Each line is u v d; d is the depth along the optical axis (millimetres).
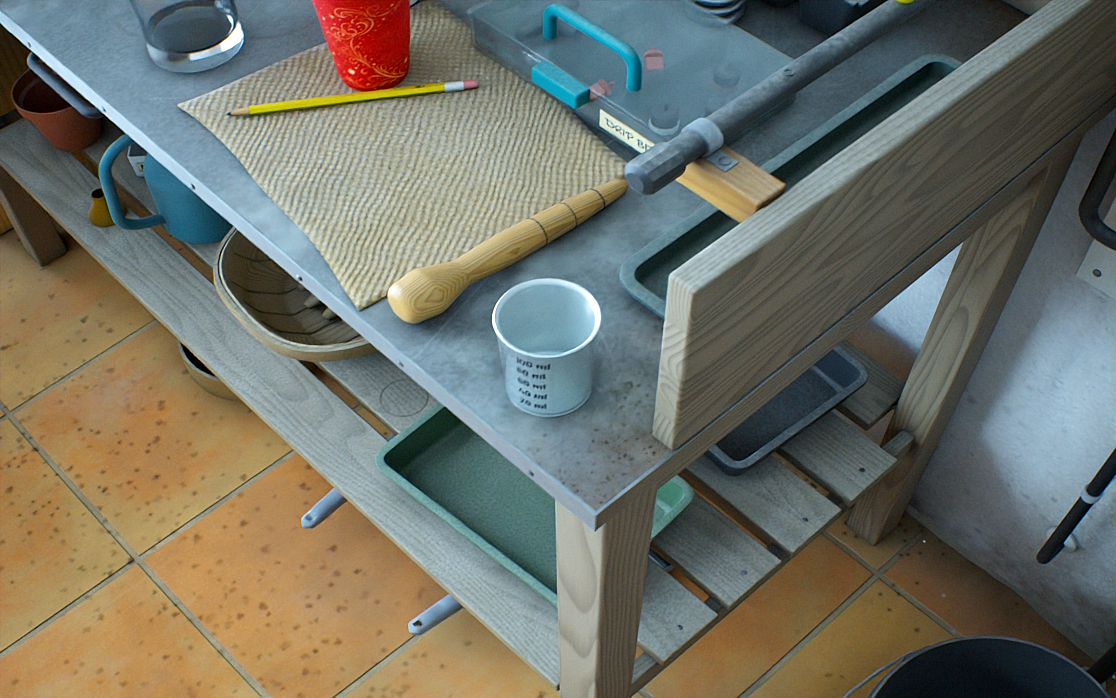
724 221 855
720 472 1380
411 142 910
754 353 743
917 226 802
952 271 1201
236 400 1794
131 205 2017
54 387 1814
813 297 751
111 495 1707
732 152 676
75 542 1665
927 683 1432
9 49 1764
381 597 1620
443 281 801
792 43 972
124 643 1581
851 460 1387
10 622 1596
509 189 881
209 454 1745
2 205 1854
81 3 1012
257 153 903
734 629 1591
